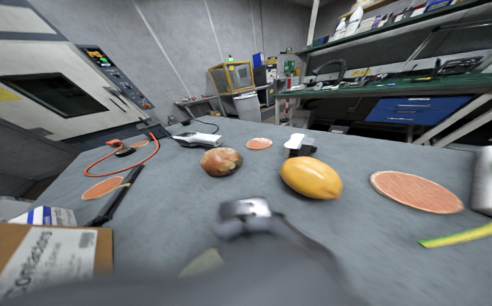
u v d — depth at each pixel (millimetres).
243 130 457
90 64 1027
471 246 106
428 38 884
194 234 152
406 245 113
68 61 913
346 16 1099
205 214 174
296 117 1704
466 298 84
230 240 62
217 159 218
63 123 1041
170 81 2210
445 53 883
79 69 961
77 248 124
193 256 131
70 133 1094
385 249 112
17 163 1574
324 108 1722
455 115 694
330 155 245
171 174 276
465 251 104
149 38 1785
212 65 2549
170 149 407
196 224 163
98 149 540
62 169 1863
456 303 83
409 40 937
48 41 866
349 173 197
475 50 811
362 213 142
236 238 65
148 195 227
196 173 264
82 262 117
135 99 1295
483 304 82
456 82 621
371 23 867
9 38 780
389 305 87
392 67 1043
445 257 102
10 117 873
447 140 783
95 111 1125
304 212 154
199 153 347
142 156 393
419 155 207
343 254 114
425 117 778
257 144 326
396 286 93
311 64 1450
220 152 233
